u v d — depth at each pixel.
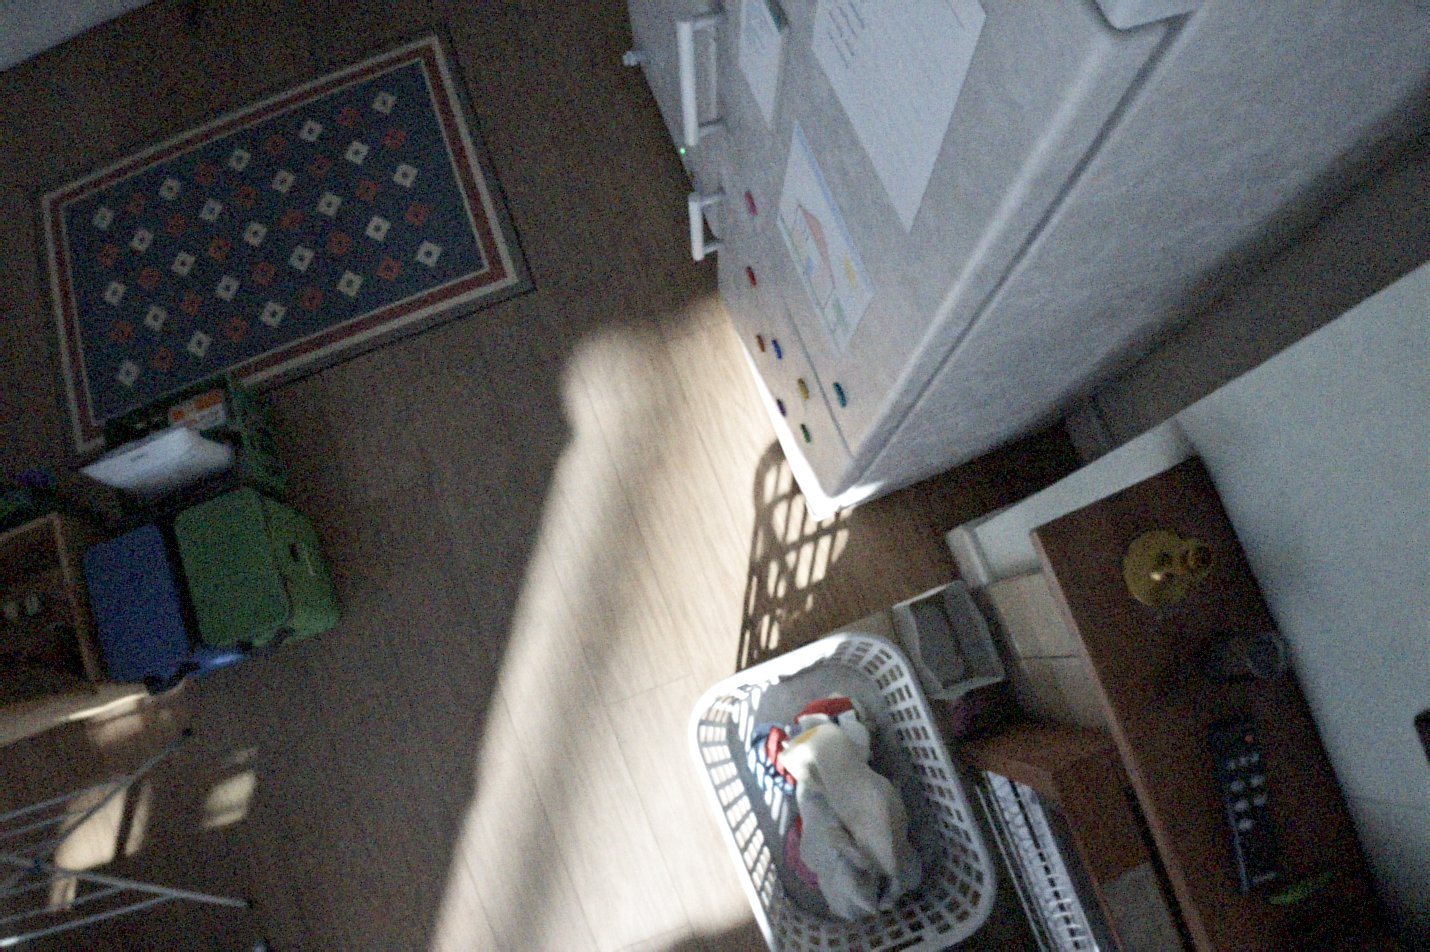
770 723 1.952
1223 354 1.478
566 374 2.163
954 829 1.915
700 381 2.162
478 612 2.026
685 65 1.231
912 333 0.932
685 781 1.943
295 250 2.230
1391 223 1.032
